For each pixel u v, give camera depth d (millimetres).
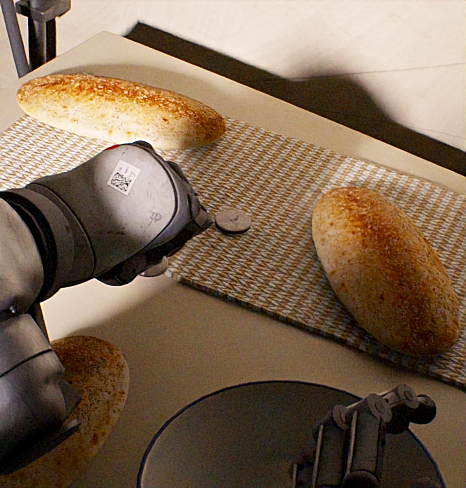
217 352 742
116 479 650
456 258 835
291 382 660
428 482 570
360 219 816
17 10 1208
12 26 1160
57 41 1267
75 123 916
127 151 670
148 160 671
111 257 637
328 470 512
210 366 731
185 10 1135
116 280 661
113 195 646
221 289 787
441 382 734
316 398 660
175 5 1139
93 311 764
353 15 1021
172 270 799
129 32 1195
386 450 640
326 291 793
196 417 640
